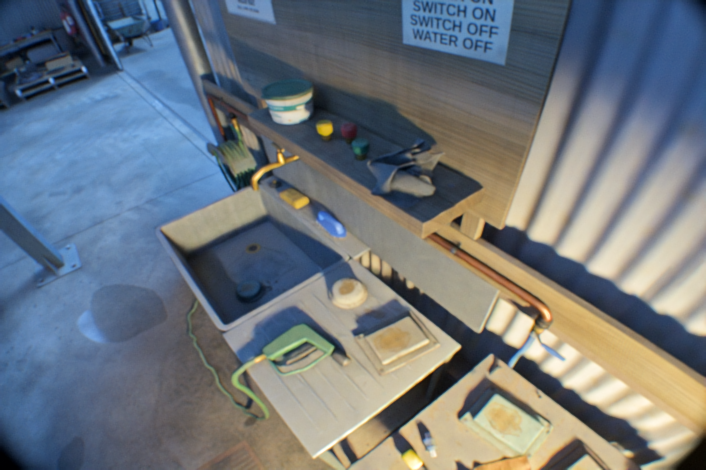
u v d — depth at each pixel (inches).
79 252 104.53
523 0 17.76
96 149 152.79
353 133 32.63
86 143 158.34
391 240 47.24
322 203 58.80
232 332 45.12
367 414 36.63
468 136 26.40
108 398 70.54
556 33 17.53
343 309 46.50
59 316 87.14
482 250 33.32
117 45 299.14
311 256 65.19
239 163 73.06
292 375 40.43
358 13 27.59
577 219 29.14
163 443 63.50
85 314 87.27
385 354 40.22
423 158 27.48
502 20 19.32
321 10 30.70
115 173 136.15
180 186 125.76
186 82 204.17
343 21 29.44
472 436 35.95
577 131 25.01
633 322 29.86
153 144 150.77
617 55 20.27
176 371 74.80
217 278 64.36
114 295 91.40
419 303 62.49
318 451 34.15
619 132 22.73
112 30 302.96
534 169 30.23
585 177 27.11
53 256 96.65
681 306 25.89
